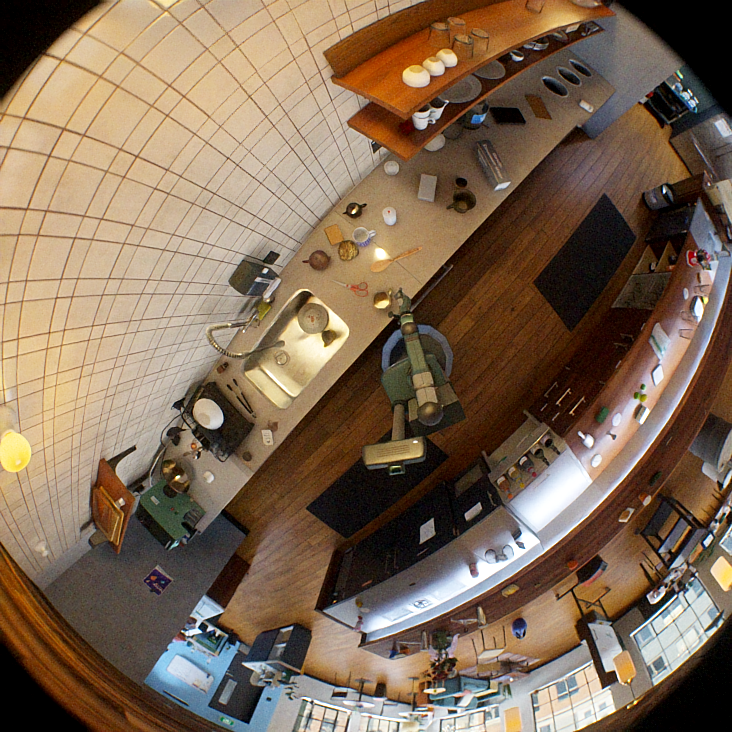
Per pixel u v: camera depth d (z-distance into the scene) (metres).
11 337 0.298
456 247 1.385
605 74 0.700
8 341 0.292
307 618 3.435
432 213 1.365
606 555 2.506
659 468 1.186
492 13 0.352
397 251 1.436
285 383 1.939
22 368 0.371
